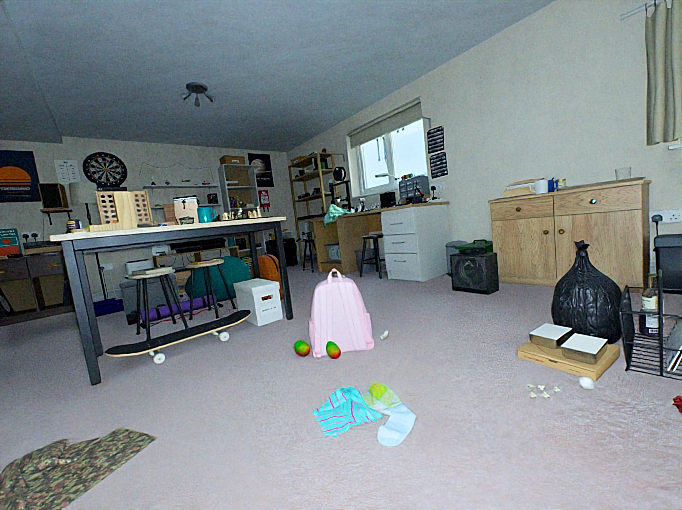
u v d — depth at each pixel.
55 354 1.957
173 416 1.094
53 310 3.285
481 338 1.446
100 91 2.703
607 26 2.000
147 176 4.159
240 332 1.964
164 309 2.545
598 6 2.019
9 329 2.860
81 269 1.771
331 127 4.413
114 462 0.888
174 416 1.093
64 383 1.491
